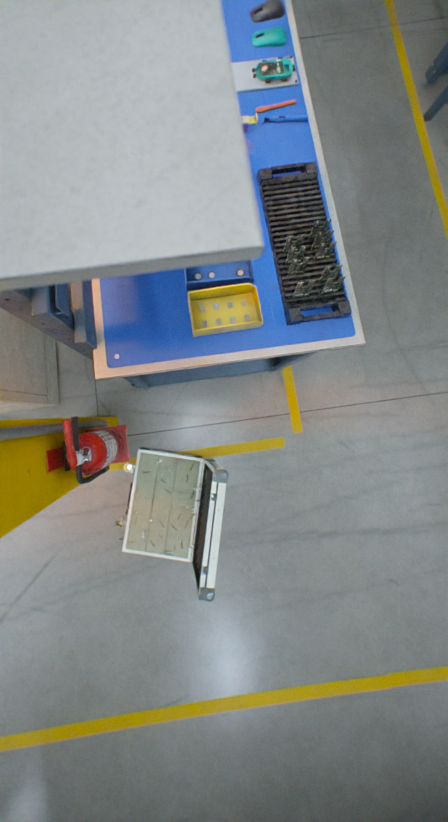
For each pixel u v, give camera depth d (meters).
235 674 1.596
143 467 1.670
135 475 1.670
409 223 2.001
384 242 1.980
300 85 1.136
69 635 1.625
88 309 0.857
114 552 1.688
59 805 1.514
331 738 1.555
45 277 0.302
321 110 2.138
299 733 1.558
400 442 1.780
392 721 1.567
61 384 1.836
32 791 1.523
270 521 1.712
